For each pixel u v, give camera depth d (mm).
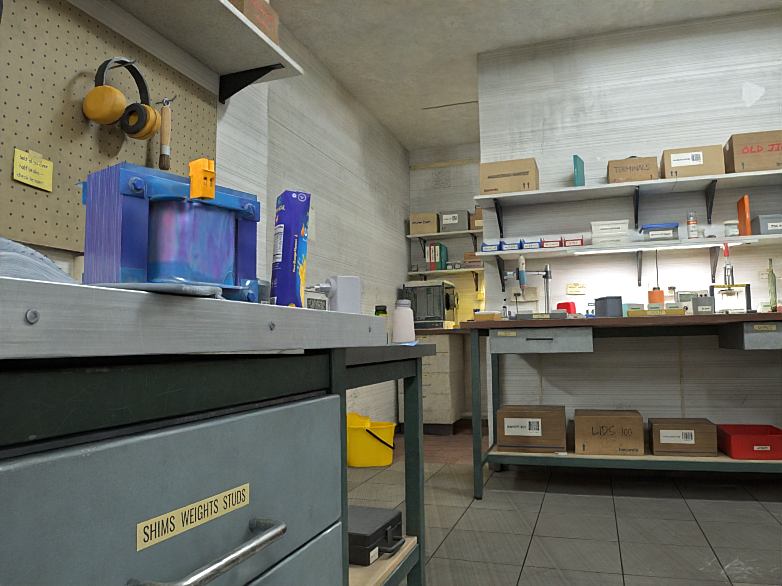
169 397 425
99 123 1187
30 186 1068
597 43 3554
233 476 463
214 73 1685
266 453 512
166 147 1380
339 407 663
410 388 1473
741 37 3281
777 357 3107
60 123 1137
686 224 3313
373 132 4838
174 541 393
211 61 1615
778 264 3139
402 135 5361
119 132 1290
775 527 2301
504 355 3602
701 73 3342
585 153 3531
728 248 2949
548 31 3535
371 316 694
